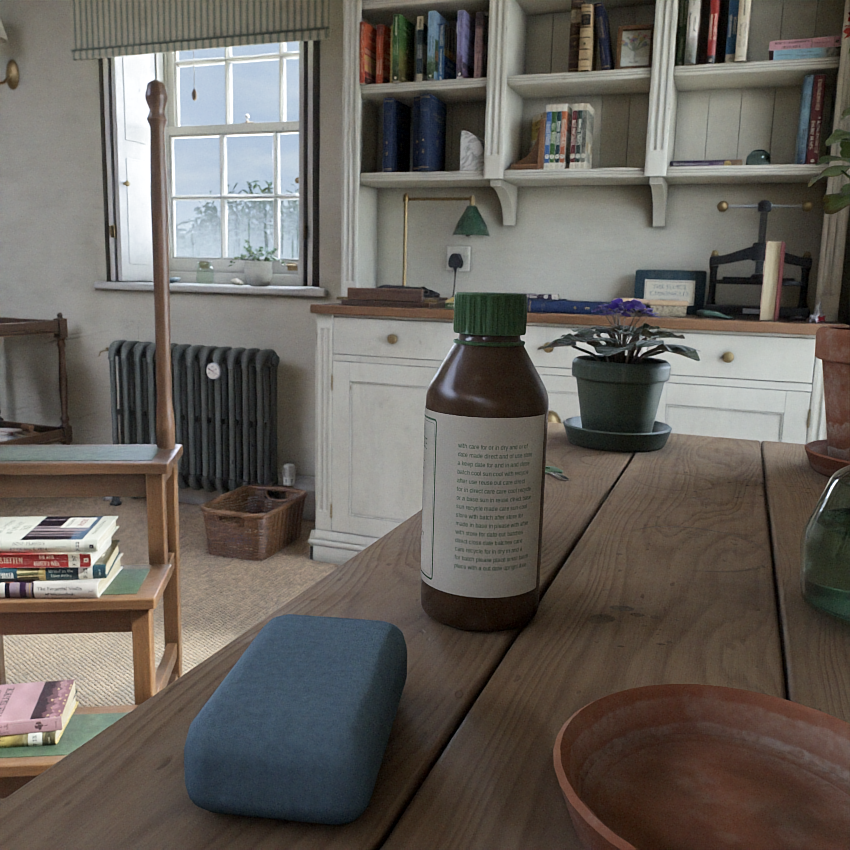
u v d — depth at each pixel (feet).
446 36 8.668
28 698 4.540
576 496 2.238
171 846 0.836
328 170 10.049
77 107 11.193
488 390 1.291
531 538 1.355
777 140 8.263
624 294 9.049
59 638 7.147
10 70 11.415
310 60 9.903
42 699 4.534
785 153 8.256
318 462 9.119
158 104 5.131
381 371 8.690
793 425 7.364
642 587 1.585
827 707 1.146
